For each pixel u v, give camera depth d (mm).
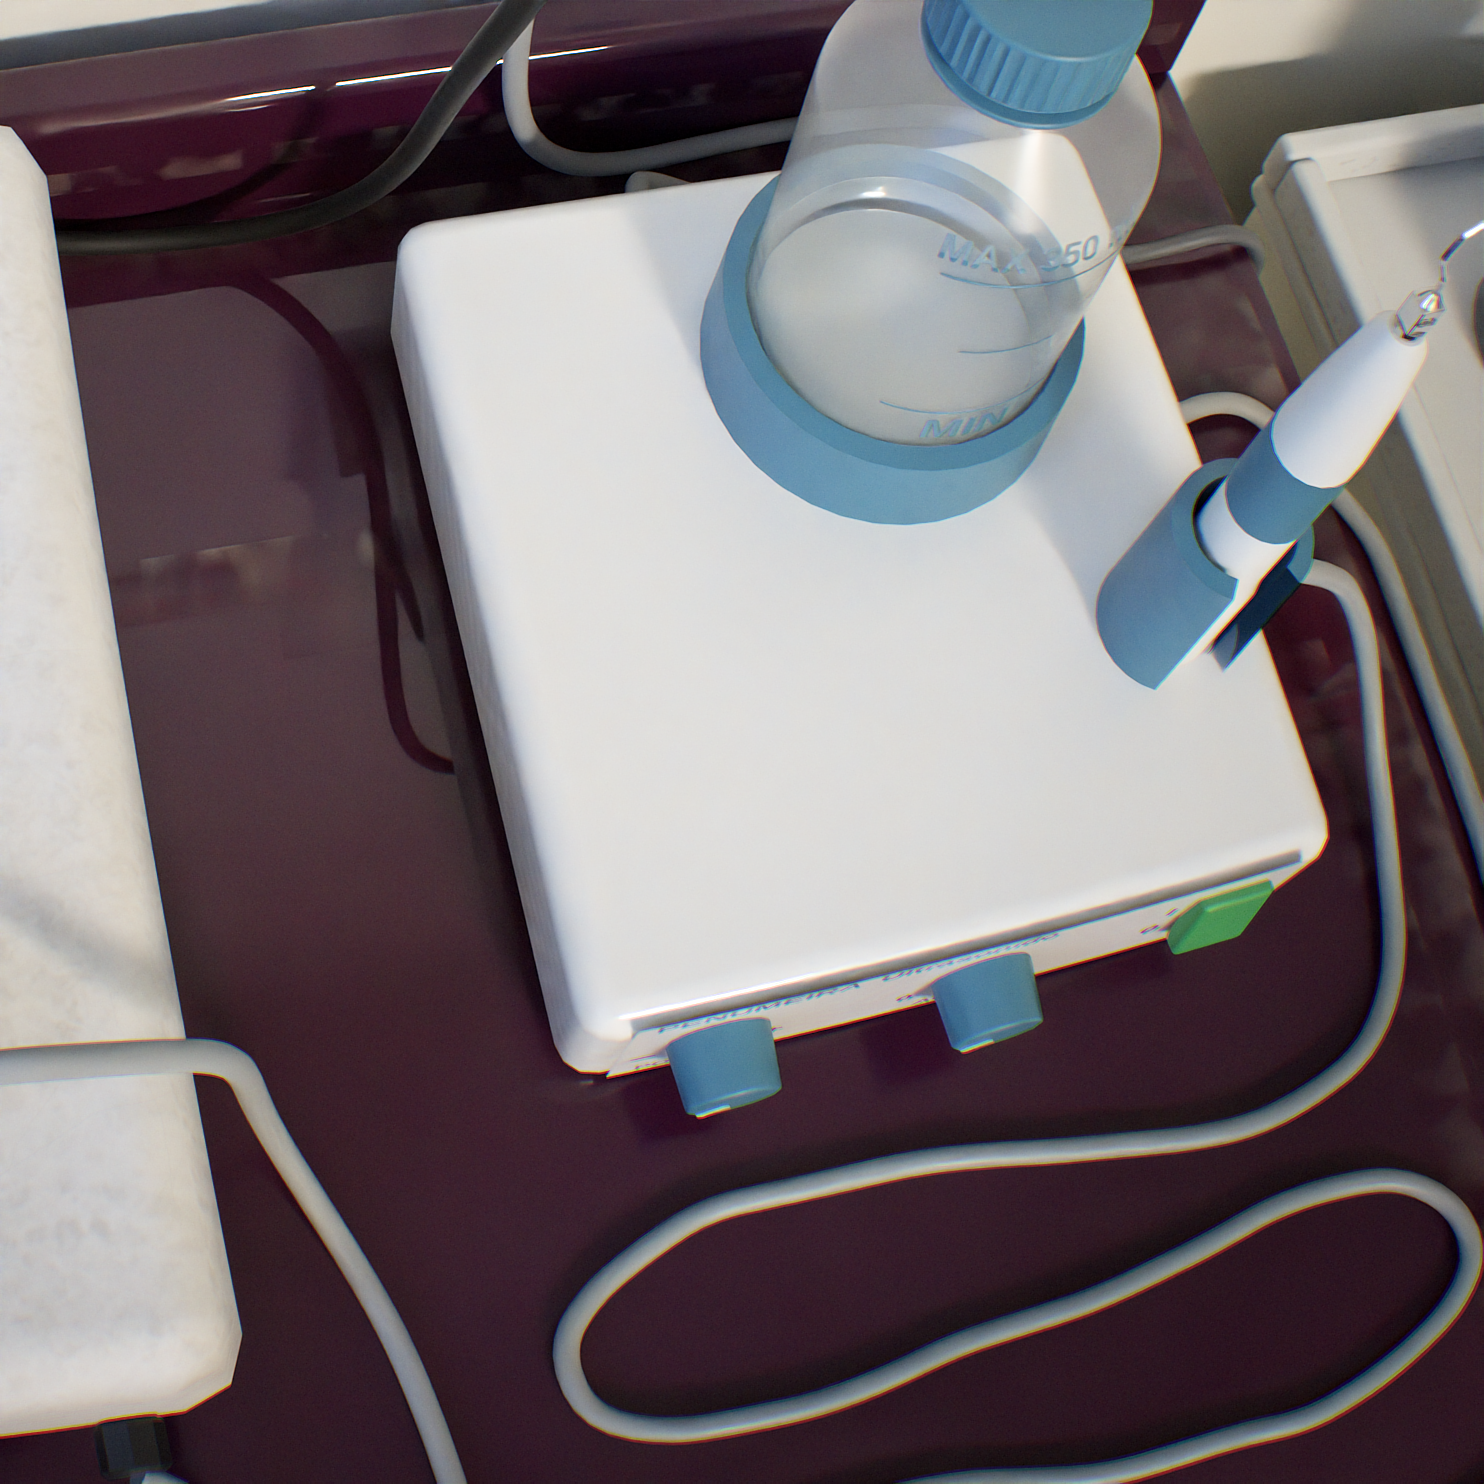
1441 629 578
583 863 435
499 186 580
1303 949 477
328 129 554
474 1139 453
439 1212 445
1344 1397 415
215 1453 415
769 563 470
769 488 479
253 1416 420
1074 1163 451
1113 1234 442
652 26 552
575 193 579
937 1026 468
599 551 470
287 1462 415
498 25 379
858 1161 452
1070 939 441
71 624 409
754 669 457
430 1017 467
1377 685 481
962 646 461
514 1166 450
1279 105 709
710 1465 416
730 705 453
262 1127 413
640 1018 420
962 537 474
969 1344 425
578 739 448
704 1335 431
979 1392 424
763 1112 458
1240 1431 413
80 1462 413
